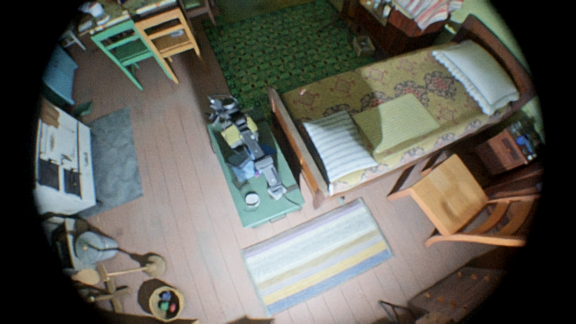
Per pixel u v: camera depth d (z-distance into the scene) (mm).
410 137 1511
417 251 1743
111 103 2375
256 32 2747
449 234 1391
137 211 1902
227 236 1821
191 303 1616
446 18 1856
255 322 1565
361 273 1688
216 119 1148
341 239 1794
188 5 2290
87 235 1562
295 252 1767
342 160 1345
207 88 2416
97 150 2143
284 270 1710
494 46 1623
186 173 2039
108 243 1662
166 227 1850
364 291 1639
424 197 1471
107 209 1905
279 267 1719
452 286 1404
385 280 1666
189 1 2308
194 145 2149
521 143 1478
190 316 1577
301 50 2608
